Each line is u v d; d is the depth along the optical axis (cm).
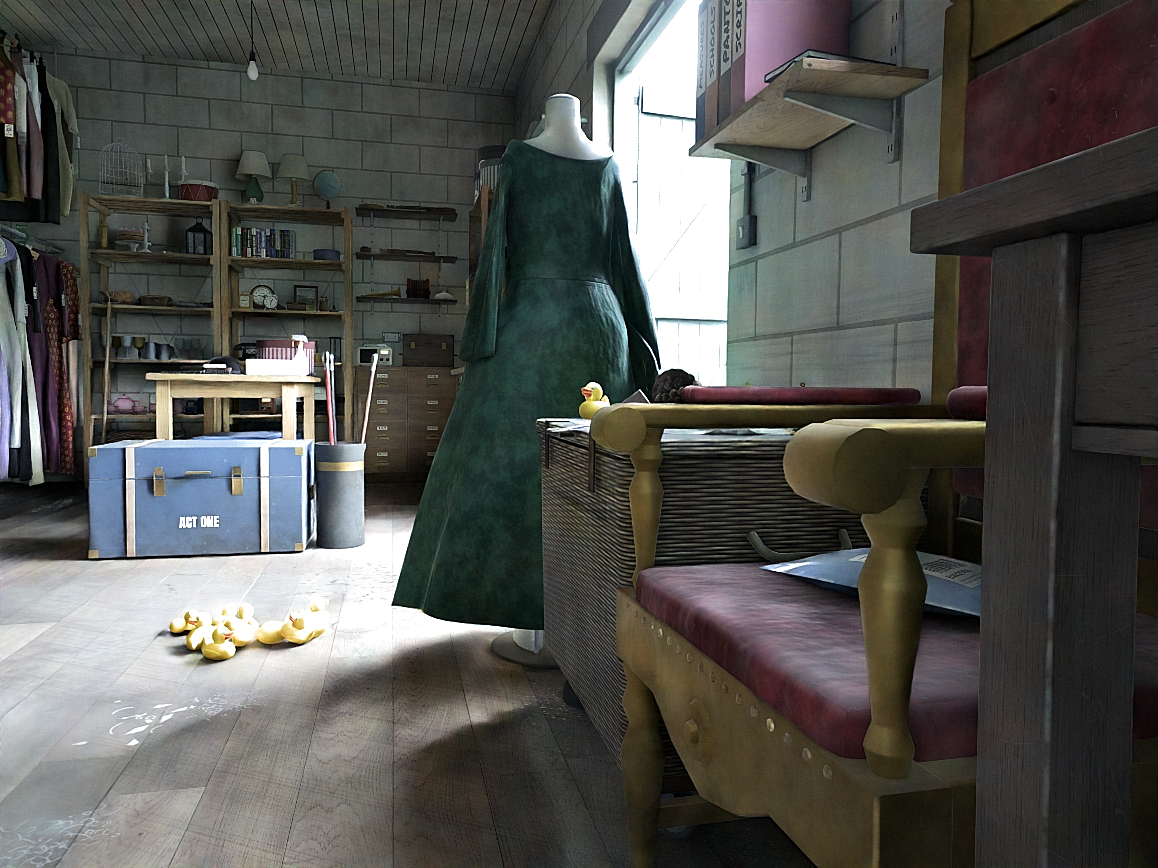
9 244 471.1
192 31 588.9
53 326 568.5
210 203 606.0
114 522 356.8
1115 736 50.3
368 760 169.7
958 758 69.7
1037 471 49.9
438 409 647.8
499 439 224.6
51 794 155.8
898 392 128.2
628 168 426.6
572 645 170.7
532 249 229.7
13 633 254.1
